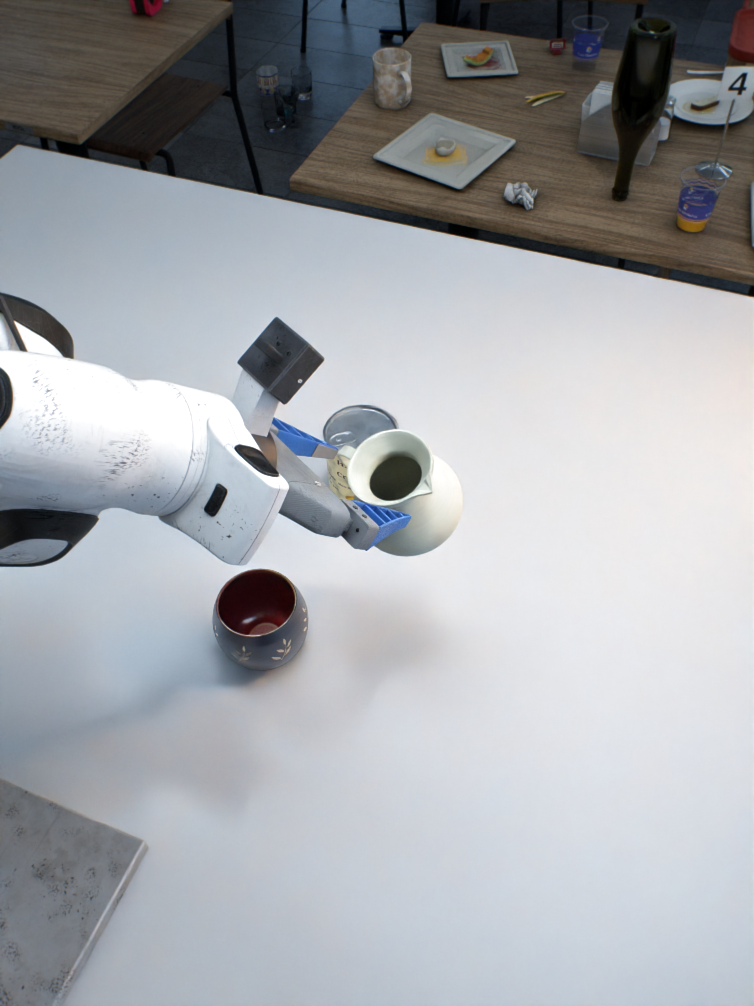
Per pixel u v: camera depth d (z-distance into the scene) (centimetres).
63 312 127.8
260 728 86.6
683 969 72.3
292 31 388.3
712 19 384.5
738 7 391.3
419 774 83.2
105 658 91.9
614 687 88.3
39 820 79.7
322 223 140.1
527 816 80.5
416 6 401.3
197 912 76.1
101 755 85.2
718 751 83.8
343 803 81.7
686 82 192.2
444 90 196.6
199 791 82.8
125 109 256.8
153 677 90.4
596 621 93.1
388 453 74.9
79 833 78.9
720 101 188.7
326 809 81.4
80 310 128.0
